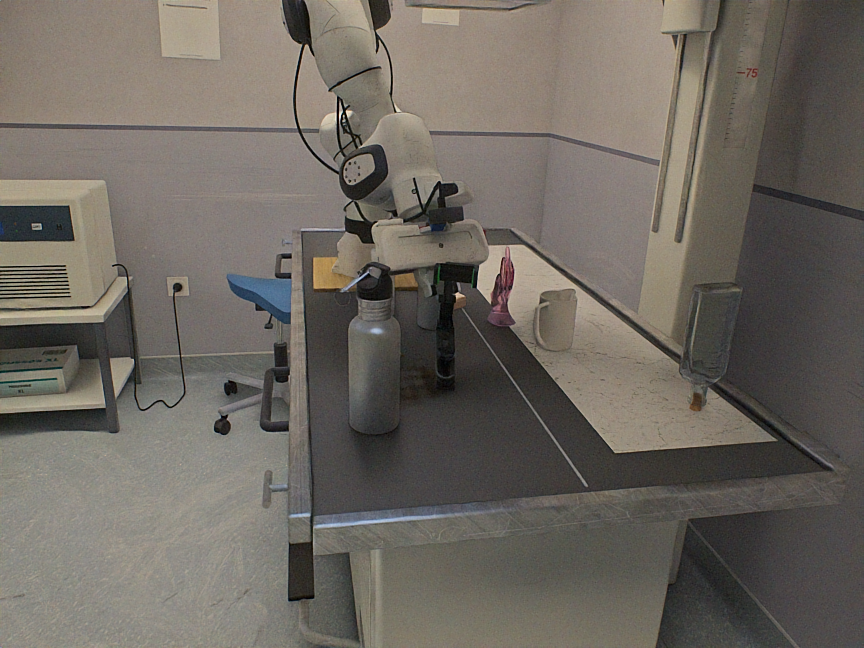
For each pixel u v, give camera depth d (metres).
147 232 2.730
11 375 2.457
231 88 2.605
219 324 2.917
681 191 1.505
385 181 1.148
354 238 1.648
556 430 0.996
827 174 1.386
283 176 2.754
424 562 1.066
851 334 1.339
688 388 1.147
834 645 1.409
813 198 1.426
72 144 2.568
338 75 1.203
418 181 1.113
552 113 2.866
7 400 2.461
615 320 1.460
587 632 1.187
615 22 2.276
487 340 1.327
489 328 1.390
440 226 1.115
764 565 1.620
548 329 1.268
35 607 1.690
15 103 2.485
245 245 2.821
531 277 1.753
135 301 2.816
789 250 1.501
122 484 2.199
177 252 2.779
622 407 1.072
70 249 2.290
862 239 1.304
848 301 1.343
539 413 1.045
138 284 2.794
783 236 1.518
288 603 1.732
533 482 0.866
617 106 2.283
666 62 1.972
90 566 1.835
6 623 1.639
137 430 2.526
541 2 1.234
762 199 1.583
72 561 1.851
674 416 1.049
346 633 1.646
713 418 1.047
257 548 1.927
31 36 2.422
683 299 1.535
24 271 2.287
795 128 1.470
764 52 1.370
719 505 0.855
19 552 1.878
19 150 2.541
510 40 2.737
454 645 1.139
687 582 1.854
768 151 1.557
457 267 1.105
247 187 2.742
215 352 2.957
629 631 1.206
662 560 1.161
